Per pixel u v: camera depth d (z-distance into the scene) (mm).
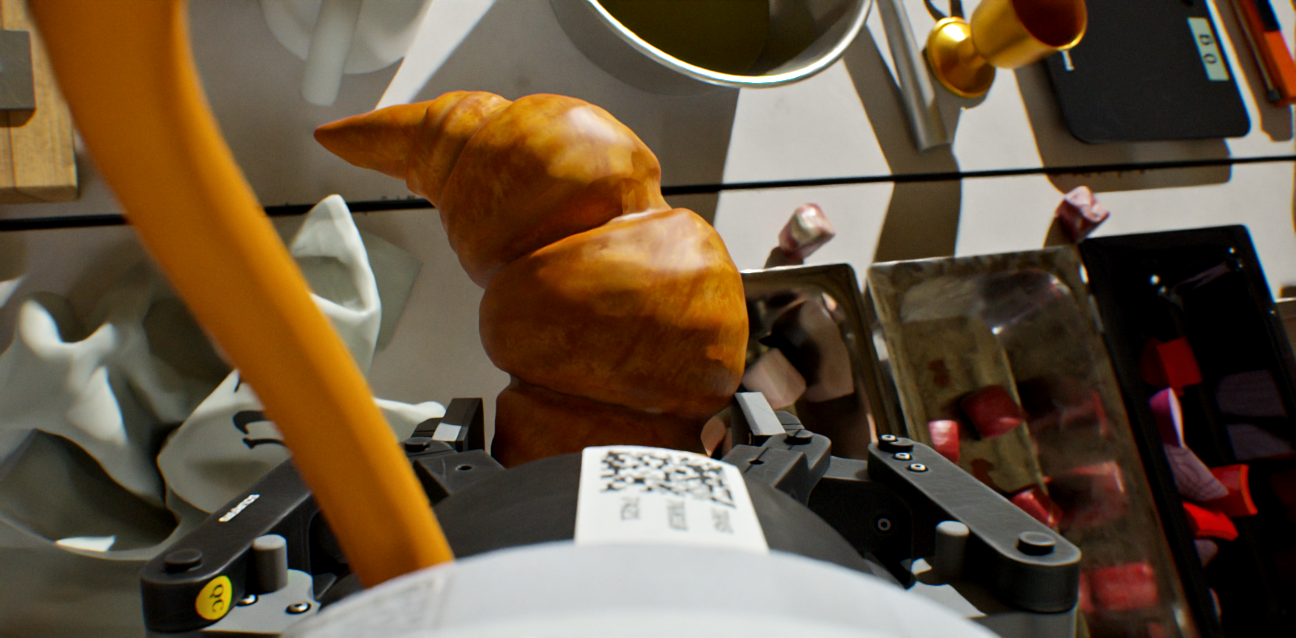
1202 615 668
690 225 239
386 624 63
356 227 600
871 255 736
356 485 71
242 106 595
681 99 713
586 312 223
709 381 232
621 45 623
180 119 55
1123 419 692
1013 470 726
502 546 97
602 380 224
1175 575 669
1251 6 971
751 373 644
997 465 722
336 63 500
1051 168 832
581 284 225
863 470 203
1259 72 971
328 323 68
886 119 779
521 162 234
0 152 520
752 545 98
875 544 199
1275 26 974
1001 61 766
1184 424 799
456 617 62
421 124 255
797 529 110
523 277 229
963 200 785
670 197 687
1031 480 729
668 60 599
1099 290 719
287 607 154
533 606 62
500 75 665
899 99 791
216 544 159
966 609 151
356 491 71
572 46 693
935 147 775
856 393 629
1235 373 796
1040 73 859
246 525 167
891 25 781
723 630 52
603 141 238
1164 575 665
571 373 224
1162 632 666
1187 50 913
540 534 98
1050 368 724
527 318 227
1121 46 880
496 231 235
